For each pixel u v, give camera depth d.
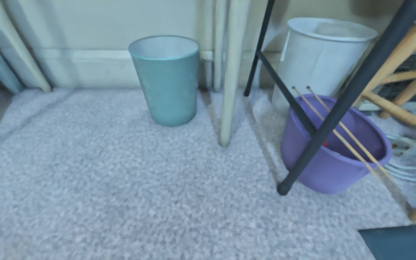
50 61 0.643
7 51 0.622
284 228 0.356
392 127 0.598
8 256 0.306
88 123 0.562
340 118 0.260
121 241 0.330
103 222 0.352
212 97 0.695
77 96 0.669
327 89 0.522
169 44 0.547
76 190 0.399
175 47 0.552
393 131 0.584
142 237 0.336
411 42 0.354
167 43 0.544
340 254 0.327
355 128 0.434
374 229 0.357
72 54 0.637
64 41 0.619
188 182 0.424
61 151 0.478
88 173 0.432
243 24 0.301
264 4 0.582
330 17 0.619
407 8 0.175
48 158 0.460
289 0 0.579
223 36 0.580
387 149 0.338
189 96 0.512
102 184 0.412
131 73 0.690
